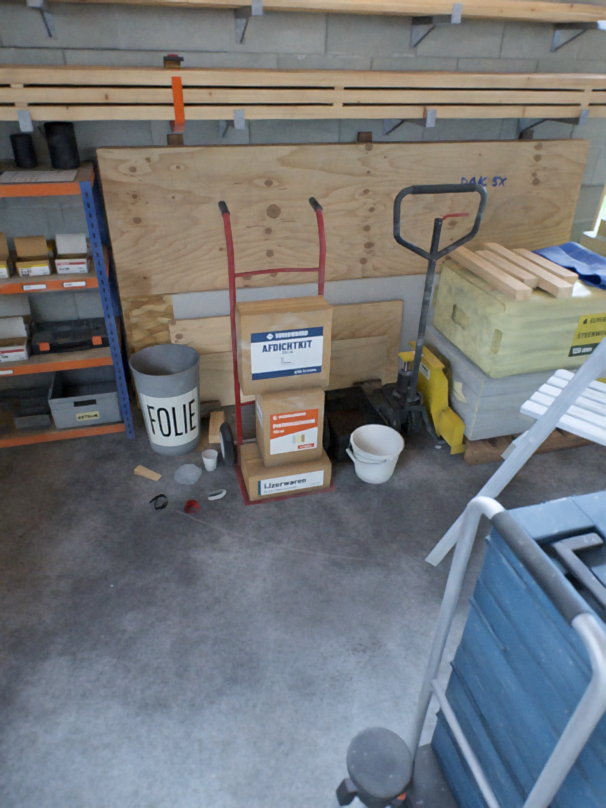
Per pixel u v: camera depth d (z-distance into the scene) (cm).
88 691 166.4
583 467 261.7
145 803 142.3
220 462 258.8
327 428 255.4
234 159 247.1
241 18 228.2
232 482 247.2
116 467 254.1
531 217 300.3
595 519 98.1
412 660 177.2
